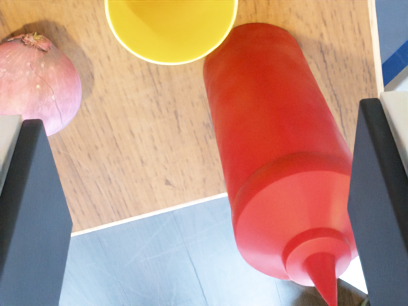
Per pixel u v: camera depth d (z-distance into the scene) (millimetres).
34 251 59
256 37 461
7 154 59
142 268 1654
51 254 64
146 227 1575
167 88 508
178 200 575
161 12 427
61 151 531
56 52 442
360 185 65
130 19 399
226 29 375
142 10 420
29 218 58
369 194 61
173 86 507
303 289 1764
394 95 62
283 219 335
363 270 66
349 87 525
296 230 333
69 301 1695
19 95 420
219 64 460
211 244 1630
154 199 571
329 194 334
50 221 65
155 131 530
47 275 62
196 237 1611
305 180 333
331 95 527
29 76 422
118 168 547
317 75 515
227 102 420
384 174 55
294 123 371
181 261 1654
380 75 523
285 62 433
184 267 1667
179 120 526
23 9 458
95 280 1661
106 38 478
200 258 1655
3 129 62
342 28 493
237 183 364
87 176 549
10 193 56
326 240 327
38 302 59
